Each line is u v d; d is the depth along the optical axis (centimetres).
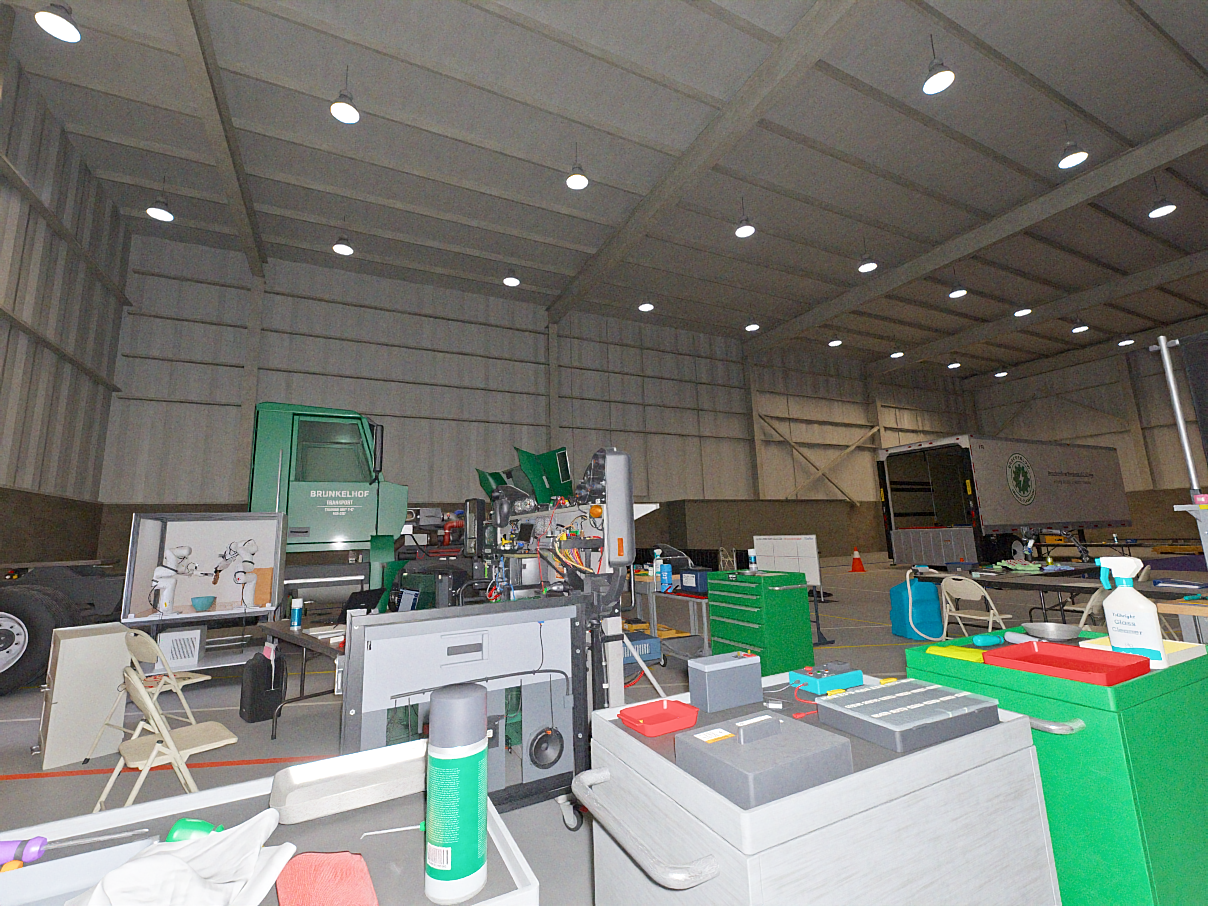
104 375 1323.6
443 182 1259.5
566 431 1952.4
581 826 233.4
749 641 404.9
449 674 220.2
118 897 50.2
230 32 898.2
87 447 1263.0
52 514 1094.4
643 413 2117.5
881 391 2829.8
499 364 1875.3
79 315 1185.3
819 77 1026.7
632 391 2111.4
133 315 1428.2
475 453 1781.0
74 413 1194.5
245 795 79.5
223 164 1080.5
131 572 463.6
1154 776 112.2
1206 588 405.6
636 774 89.3
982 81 1050.6
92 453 1284.5
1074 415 2724.2
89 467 1275.0
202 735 245.7
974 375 3151.5
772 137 1178.8
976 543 1344.0
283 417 644.9
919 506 1653.9
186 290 1488.4
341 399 1624.1
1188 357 325.6
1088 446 1687.9
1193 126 1150.8
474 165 1234.2
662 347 2219.0
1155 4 907.7
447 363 1791.0
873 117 1132.1
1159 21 939.0
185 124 1088.9
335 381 1622.2
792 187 1353.8
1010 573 568.5
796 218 1489.8
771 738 82.3
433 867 55.3
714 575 445.7
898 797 78.4
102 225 1283.3
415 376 1738.1
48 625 511.3
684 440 2189.6
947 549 1415.1
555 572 337.3
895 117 1134.4
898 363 2634.9
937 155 1256.1
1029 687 123.5
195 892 51.6
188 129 1102.0
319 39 915.2
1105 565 140.3
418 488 1679.3
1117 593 137.1
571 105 1072.1
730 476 2262.2
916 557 1489.6
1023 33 951.1
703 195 1373.2
